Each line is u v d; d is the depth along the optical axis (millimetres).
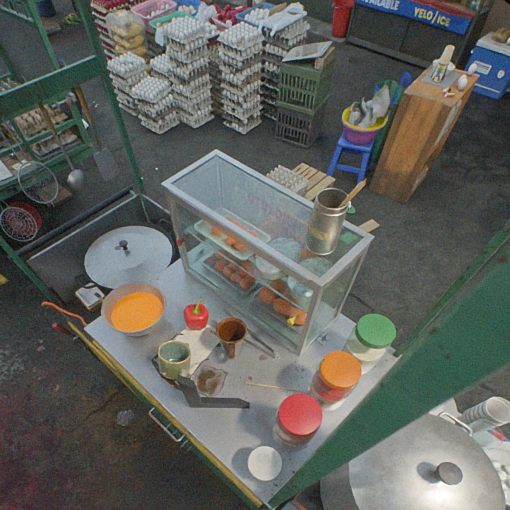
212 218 753
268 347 942
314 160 2803
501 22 3034
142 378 914
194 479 1621
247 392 890
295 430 668
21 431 1745
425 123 2104
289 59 2458
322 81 2507
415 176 2341
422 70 3433
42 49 1773
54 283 1269
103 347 962
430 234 2378
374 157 2737
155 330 986
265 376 911
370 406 128
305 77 2474
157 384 904
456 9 2977
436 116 2048
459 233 2376
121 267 1133
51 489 1608
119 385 1860
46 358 1948
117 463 1661
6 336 2022
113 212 1263
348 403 872
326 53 2404
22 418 1778
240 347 906
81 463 1663
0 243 1059
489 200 2527
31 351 1971
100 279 1140
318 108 2652
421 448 485
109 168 1218
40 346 1987
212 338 970
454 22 3033
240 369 922
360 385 895
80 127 1992
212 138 2971
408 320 2037
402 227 2416
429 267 2234
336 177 2694
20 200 2115
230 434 838
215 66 2802
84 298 1339
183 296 1044
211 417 859
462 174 2675
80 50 3733
